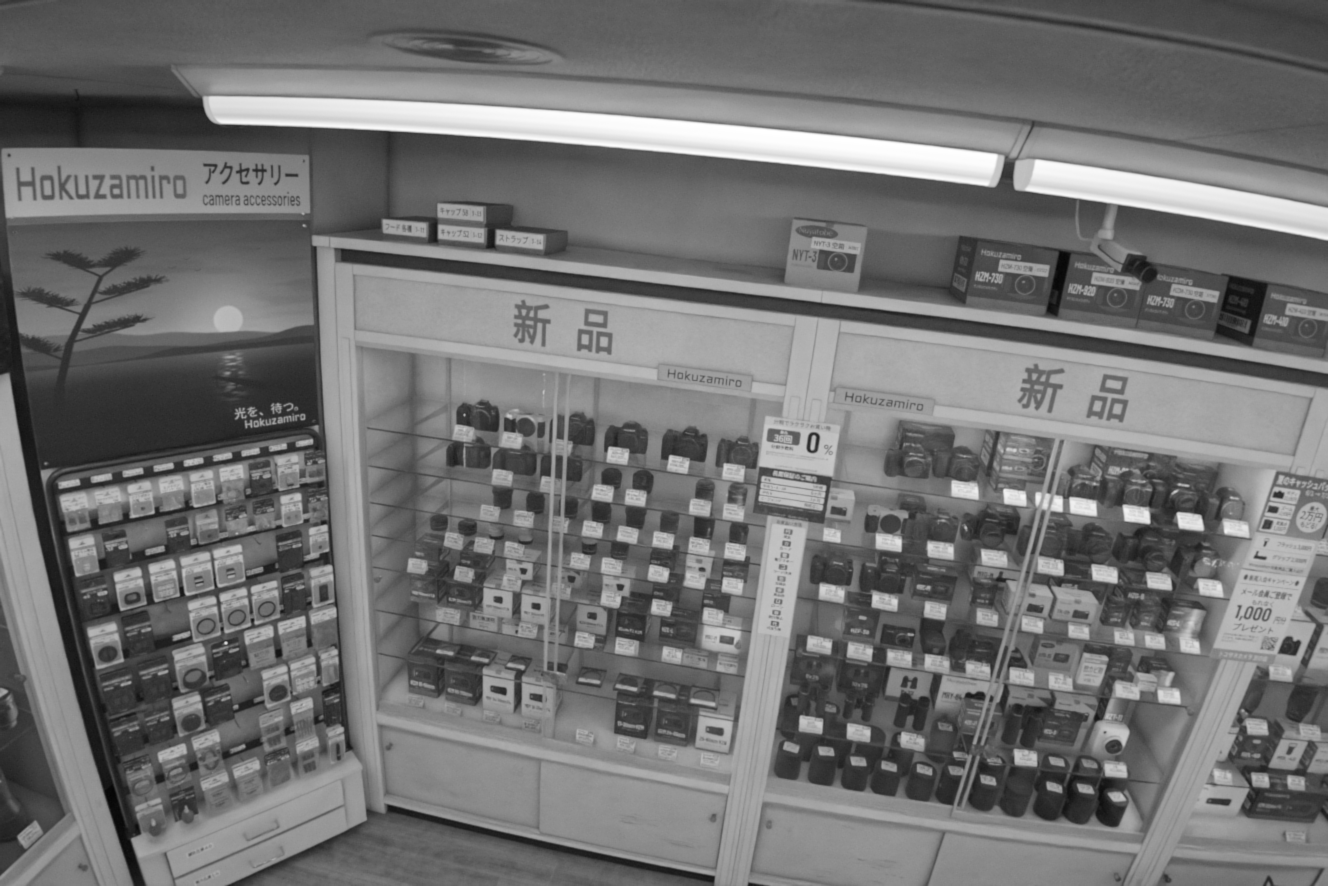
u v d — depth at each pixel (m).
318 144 2.140
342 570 2.516
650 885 2.677
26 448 2.203
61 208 1.681
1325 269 2.181
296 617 2.338
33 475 2.241
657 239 2.482
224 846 2.312
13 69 1.061
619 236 2.498
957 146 0.987
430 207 2.565
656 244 2.488
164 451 2.003
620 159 2.424
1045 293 1.965
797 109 0.975
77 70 1.125
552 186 2.482
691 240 2.467
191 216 1.907
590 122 1.057
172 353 1.971
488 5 0.587
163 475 2.045
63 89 1.500
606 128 1.057
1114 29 0.391
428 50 0.839
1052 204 2.266
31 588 1.823
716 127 1.033
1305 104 0.539
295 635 2.350
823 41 0.614
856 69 0.730
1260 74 0.480
